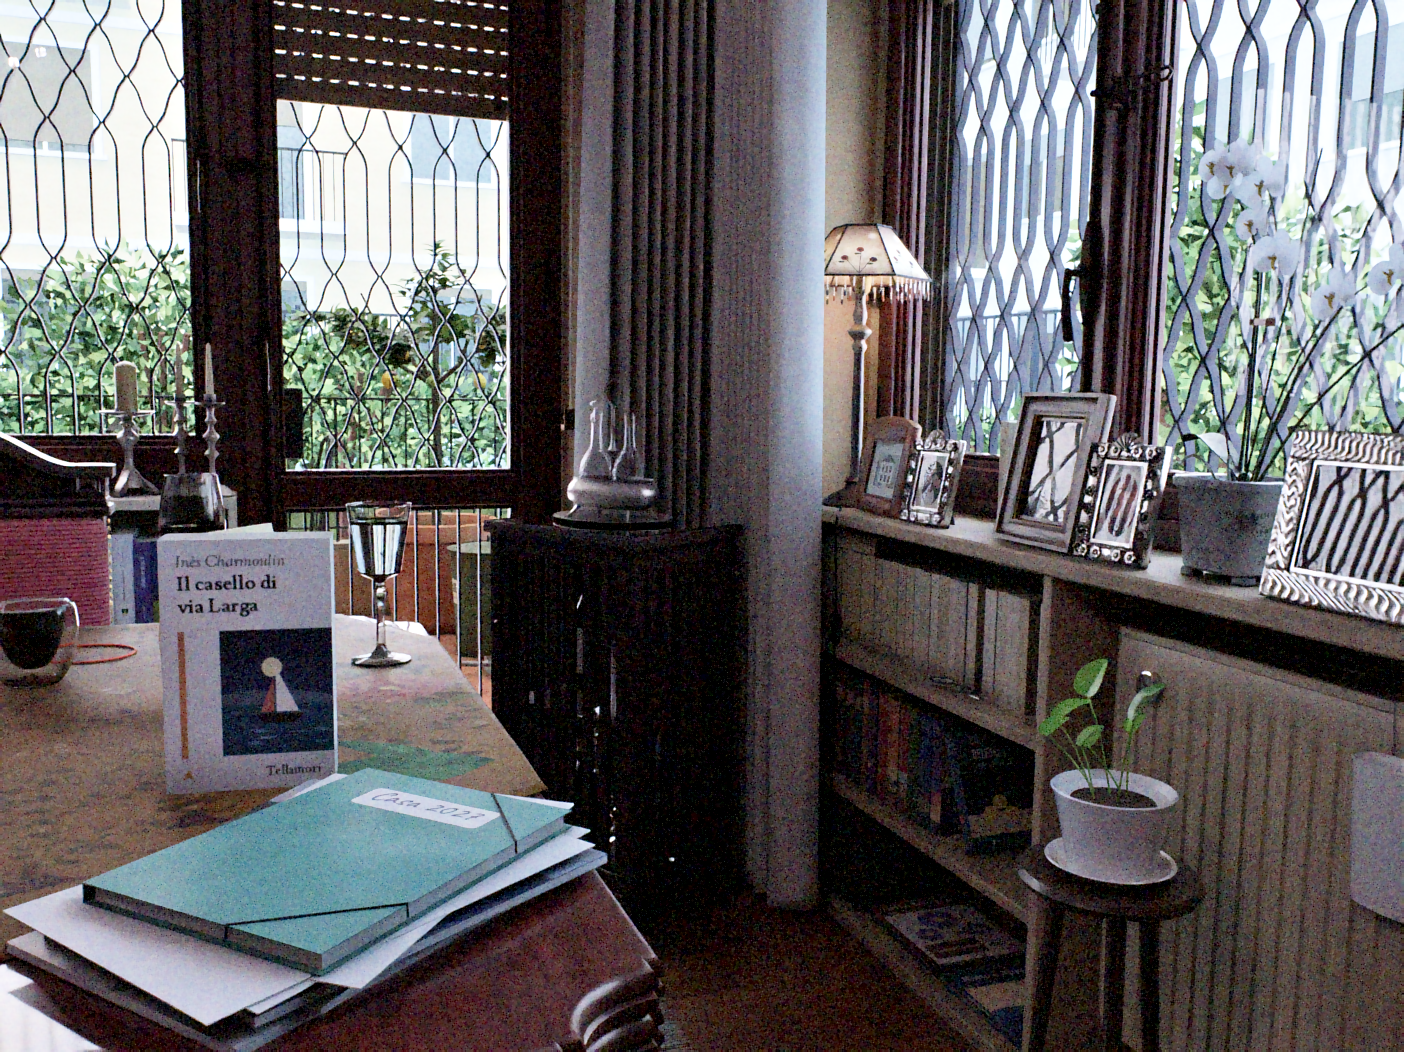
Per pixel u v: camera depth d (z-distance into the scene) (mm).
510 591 2535
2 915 760
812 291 2420
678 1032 2089
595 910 784
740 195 2579
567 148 2965
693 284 2834
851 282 2551
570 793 2464
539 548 2462
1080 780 1507
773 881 2554
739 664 2697
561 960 715
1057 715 1533
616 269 2796
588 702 2409
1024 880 1440
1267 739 1527
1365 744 1392
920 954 2295
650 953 727
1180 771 1673
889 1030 2110
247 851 775
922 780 2261
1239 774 1573
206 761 991
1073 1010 1926
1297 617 1381
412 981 687
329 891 718
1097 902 1363
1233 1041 1599
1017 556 1884
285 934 662
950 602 2206
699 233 2799
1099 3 2006
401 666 1450
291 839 797
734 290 2635
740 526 2525
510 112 2975
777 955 2384
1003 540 2020
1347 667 1527
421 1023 642
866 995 2231
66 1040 621
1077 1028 1933
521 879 776
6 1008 651
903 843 2533
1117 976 1391
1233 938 1591
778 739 2519
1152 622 1895
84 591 1759
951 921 2404
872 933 2420
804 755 2517
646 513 2641
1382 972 1383
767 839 2559
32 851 864
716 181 2697
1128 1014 1788
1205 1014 1641
